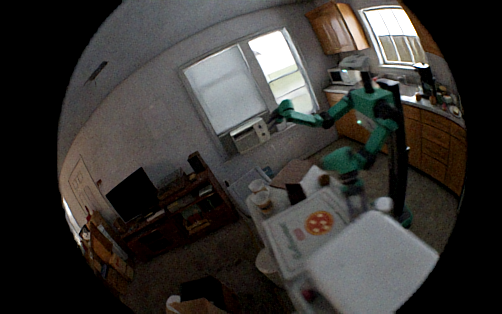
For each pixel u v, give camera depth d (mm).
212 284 1183
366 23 1696
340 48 2175
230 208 2417
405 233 291
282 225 835
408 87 1571
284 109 998
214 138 2550
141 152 2286
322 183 979
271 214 994
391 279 219
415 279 162
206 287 1310
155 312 1220
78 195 1954
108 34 606
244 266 1748
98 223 1994
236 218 2438
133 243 2092
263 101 2619
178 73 2118
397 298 157
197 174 2351
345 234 393
